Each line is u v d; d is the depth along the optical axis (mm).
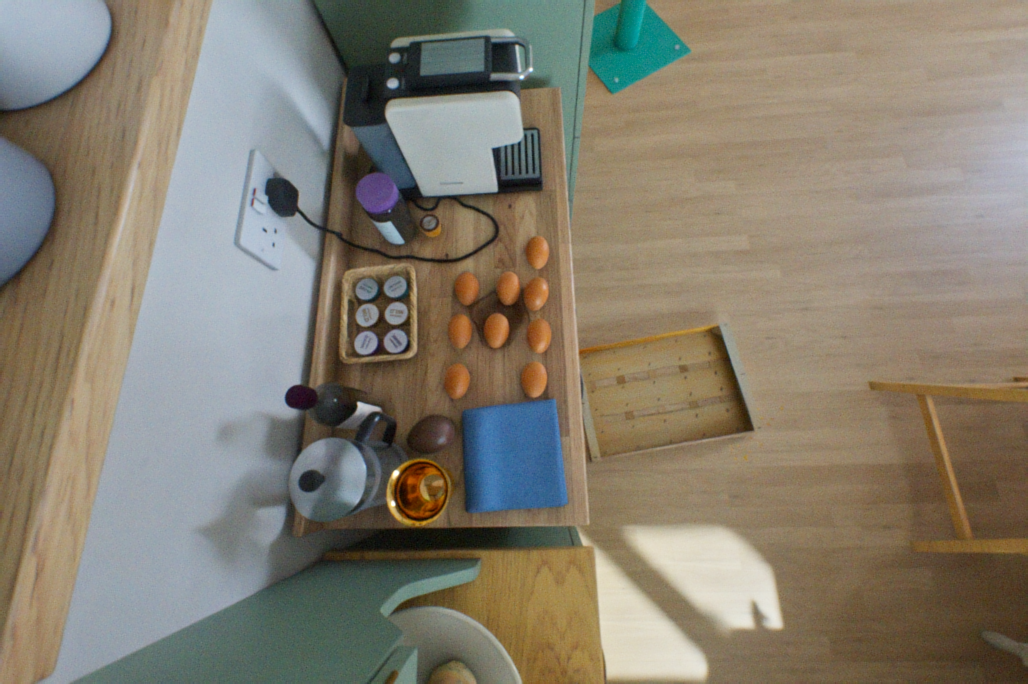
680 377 1579
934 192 1722
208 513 485
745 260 1695
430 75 600
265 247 593
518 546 749
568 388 706
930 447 1463
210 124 513
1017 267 1616
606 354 1621
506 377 718
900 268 1645
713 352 1596
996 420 1473
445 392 717
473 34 637
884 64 1908
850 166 1779
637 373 1600
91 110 247
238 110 563
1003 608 1323
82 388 203
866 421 1500
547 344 701
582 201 1818
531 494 654
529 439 678
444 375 726
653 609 1385
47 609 185
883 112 1841
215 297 509
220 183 525
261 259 587
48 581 186
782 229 1722
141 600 402
